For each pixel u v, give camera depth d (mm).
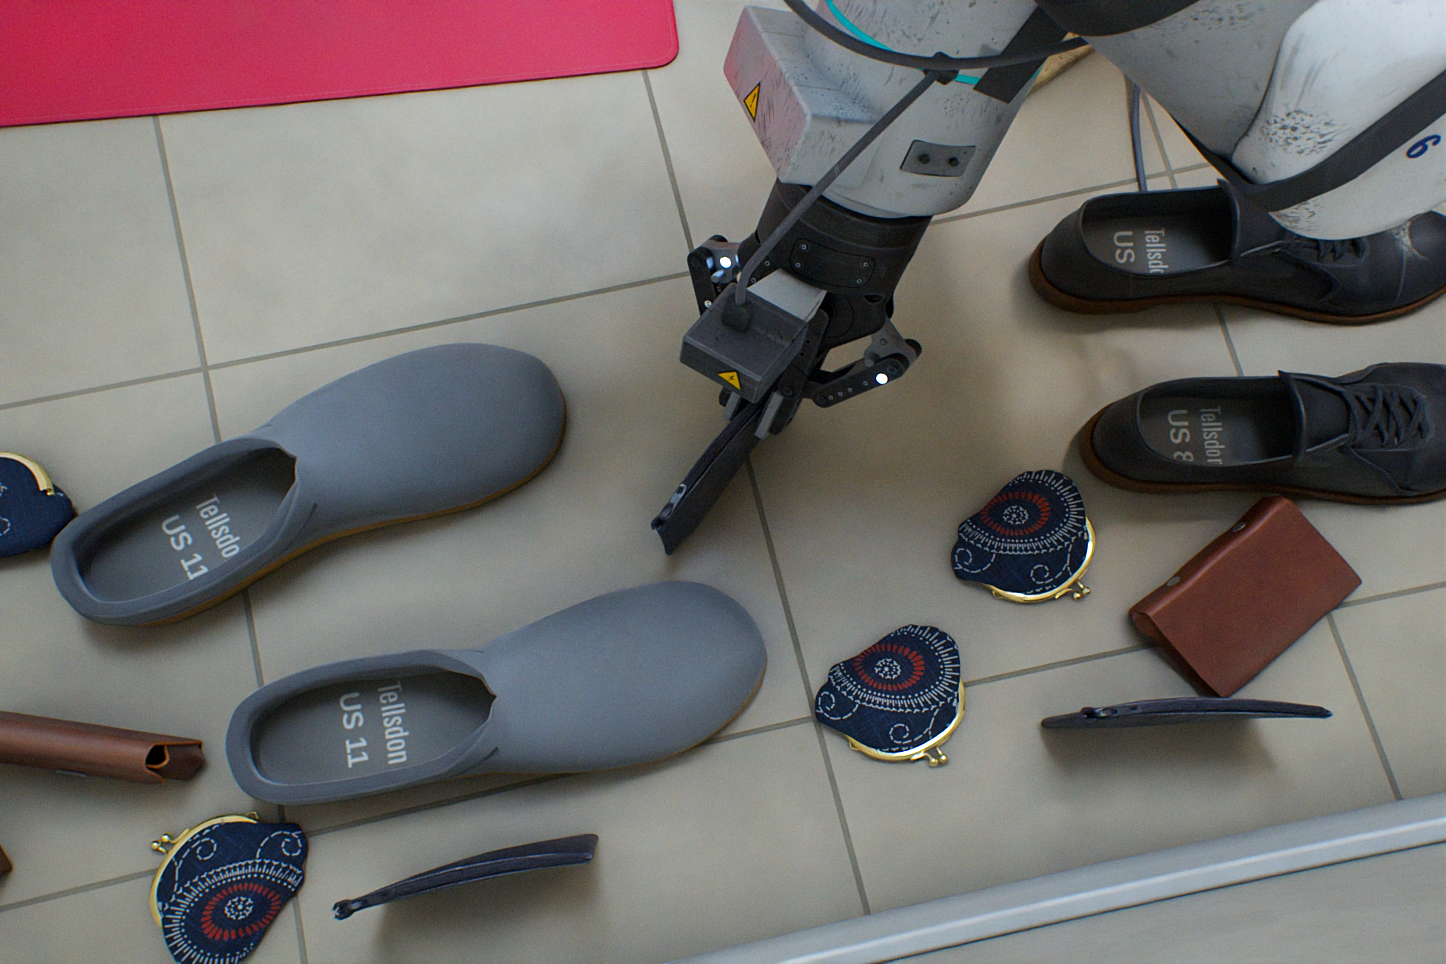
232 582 770
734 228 867
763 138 584
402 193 871
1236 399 817
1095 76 892
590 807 786
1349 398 766
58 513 803
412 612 811
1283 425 822
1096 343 850
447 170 875
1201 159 878
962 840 782
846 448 835
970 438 836
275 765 776
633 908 773
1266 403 821
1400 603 814
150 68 886
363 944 769
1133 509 827
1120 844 782
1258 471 782
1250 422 819
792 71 568
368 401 772
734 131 882
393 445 765
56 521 802
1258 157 487
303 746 779
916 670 787
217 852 766
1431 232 825
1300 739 796
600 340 850
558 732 728
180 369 844
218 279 858
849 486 829
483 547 820
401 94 887
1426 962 486
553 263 861
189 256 861
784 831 783
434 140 880
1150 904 689
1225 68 451
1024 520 806
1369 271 819
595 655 741
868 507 826
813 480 830
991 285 859
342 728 781
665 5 899
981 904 723
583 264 861
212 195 870
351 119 883
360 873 777
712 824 784
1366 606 814
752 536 822
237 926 755
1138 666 805
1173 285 812
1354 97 454
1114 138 882
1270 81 458
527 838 782
